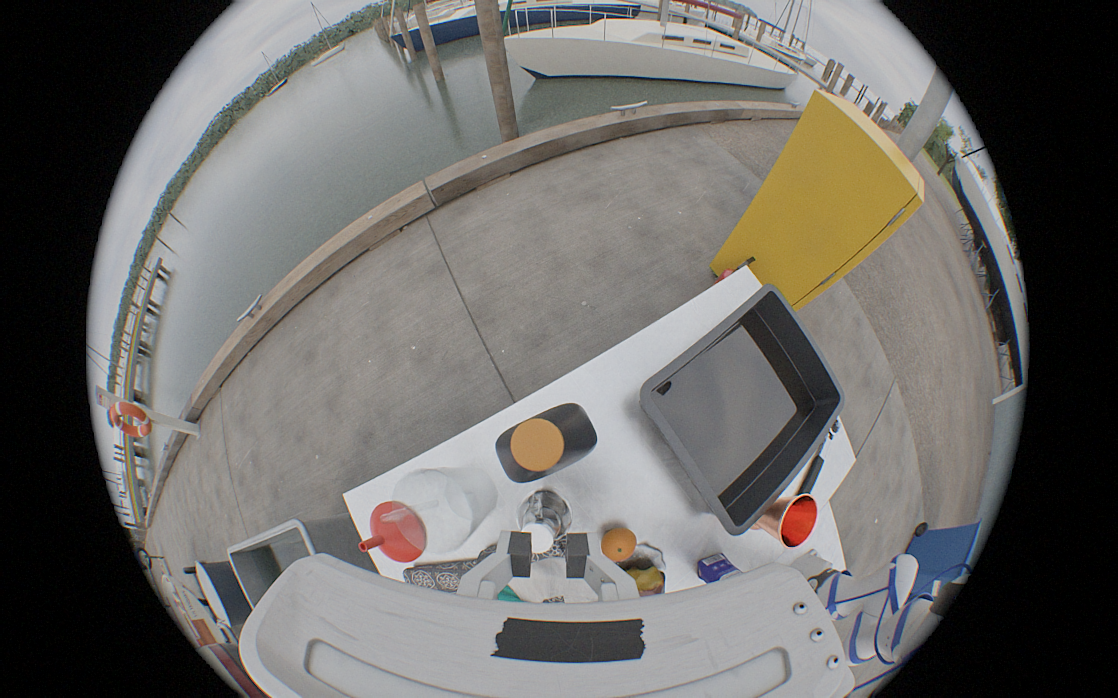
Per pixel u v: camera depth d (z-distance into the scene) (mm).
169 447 906
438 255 1521
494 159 1517
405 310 1419
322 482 1126
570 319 1362
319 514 1064
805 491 343
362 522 370
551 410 263
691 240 1494
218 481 1051
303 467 1148
